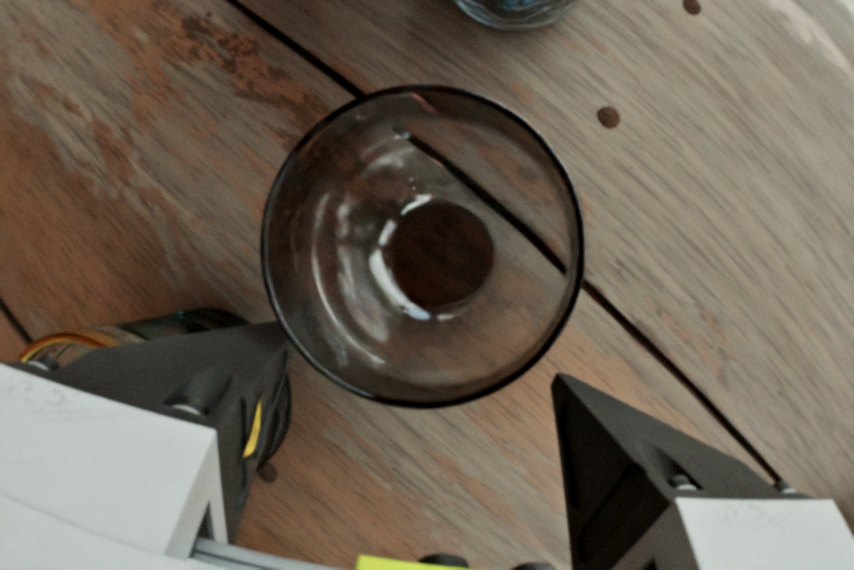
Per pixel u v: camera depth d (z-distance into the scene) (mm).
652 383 208
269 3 213
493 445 217
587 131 204
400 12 208
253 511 231
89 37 224
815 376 199
